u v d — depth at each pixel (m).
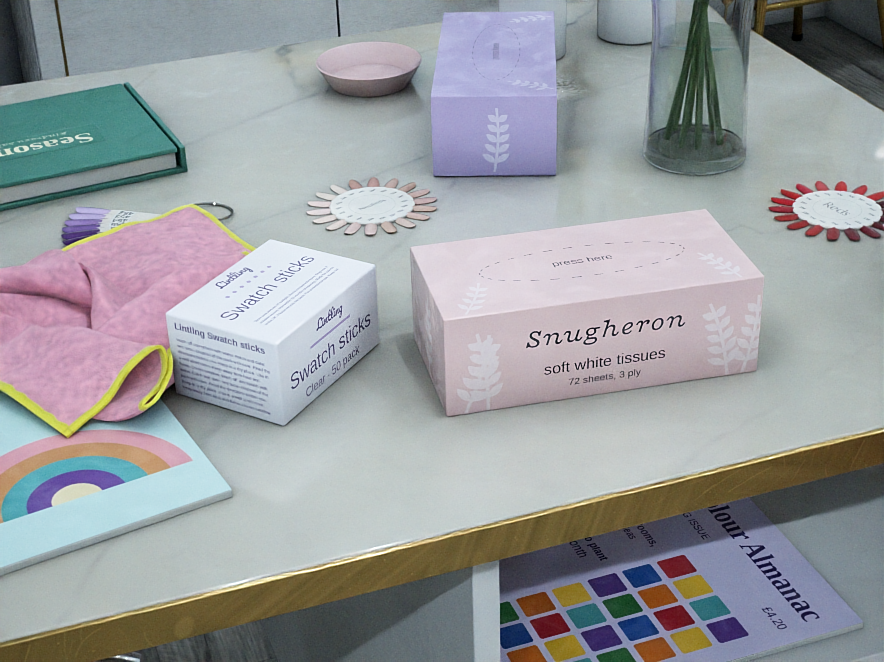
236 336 0.957
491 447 0.946
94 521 0.884
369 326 1.039
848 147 1.316
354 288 1.010
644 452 0.937
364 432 0.965
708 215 1.054
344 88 1.441
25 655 0.814
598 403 0.985
